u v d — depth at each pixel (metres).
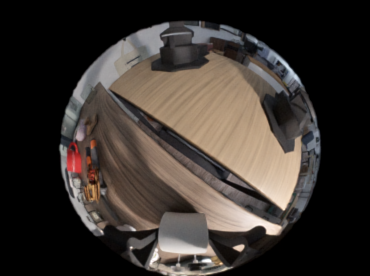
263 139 0.150
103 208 0.098
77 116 0.122
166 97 0.166
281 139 0.141
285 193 0.121
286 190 0.122
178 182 0.117
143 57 0.393
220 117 0.157
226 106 0.162
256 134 0.152
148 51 0.366
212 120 0.155
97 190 0.081
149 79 0.182
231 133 0.151
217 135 0.150
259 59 1.494
